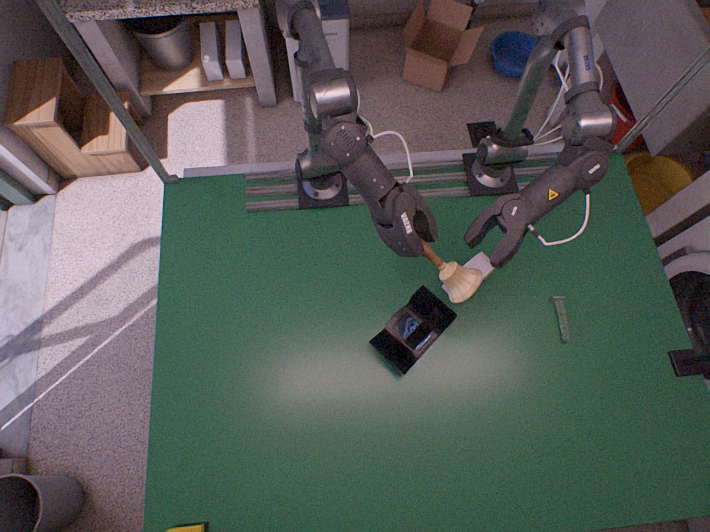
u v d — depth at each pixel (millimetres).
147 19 2025
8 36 1793
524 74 948
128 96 1969
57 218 1962
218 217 1196
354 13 2334
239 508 953
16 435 1645
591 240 1208
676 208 1508
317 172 1098
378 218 808
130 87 1984
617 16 1621
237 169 1255
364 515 956
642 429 1038
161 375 1046
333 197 1195
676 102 1409
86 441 1646
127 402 1699
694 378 1084
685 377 1084
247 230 1186
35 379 1719
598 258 1190
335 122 712
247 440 1001
